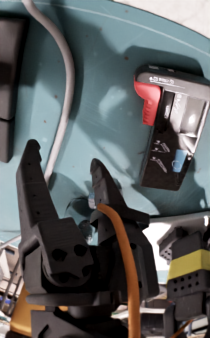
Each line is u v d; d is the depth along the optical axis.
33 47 0.169
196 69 0.154
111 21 0.147
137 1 0.135
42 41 0.165
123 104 0.186
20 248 0.105
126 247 0.087
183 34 0.141
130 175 0.229
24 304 1.896
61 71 0.178
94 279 0.082
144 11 0.137
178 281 0.176
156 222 0.253
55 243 0.080
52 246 0.078
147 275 0.096
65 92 0.189
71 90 0.180
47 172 0.239
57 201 0.275
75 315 0.077
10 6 0.148
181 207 0.245
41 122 0.212
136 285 0.072
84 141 0.215
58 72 0.179
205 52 0.144
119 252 0.091
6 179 0.271
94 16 0.147
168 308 0.165
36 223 0.093
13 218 0.323
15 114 0.211
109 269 0.087
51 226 0.086
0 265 1.662
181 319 0.143
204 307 0.140
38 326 0.083
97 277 0.082
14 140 0.231
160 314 1.185
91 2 0.140
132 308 0.064
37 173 0.116
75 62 0.172
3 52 0.159
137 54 0.159
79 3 0.142
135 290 0.070
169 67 0.159
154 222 0.254
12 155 0.238
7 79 0.173
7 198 0.295
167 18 0.138
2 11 0.151
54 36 0.152
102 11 0.143
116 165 0.225
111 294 0.074
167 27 0.141
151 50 0.155
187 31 0.138
